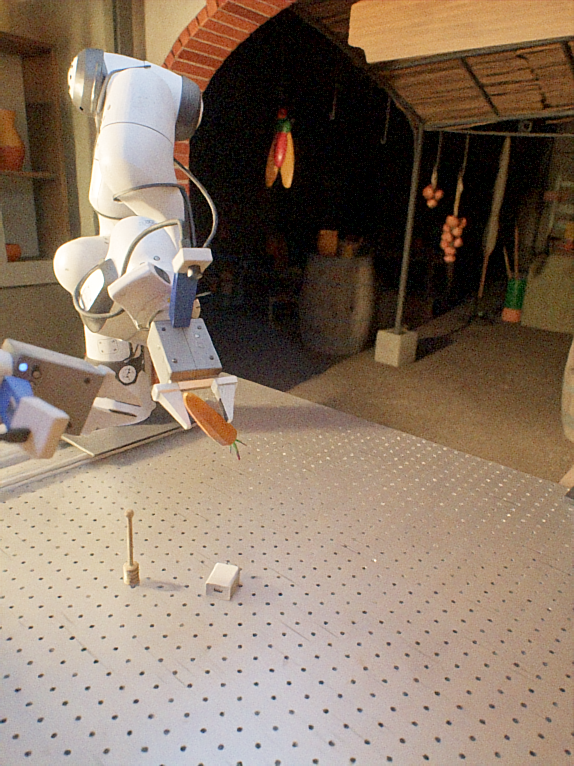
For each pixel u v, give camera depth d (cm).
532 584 78.3
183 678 60.1
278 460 111.5
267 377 443.4
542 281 667.1
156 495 96.2
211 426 66.0
